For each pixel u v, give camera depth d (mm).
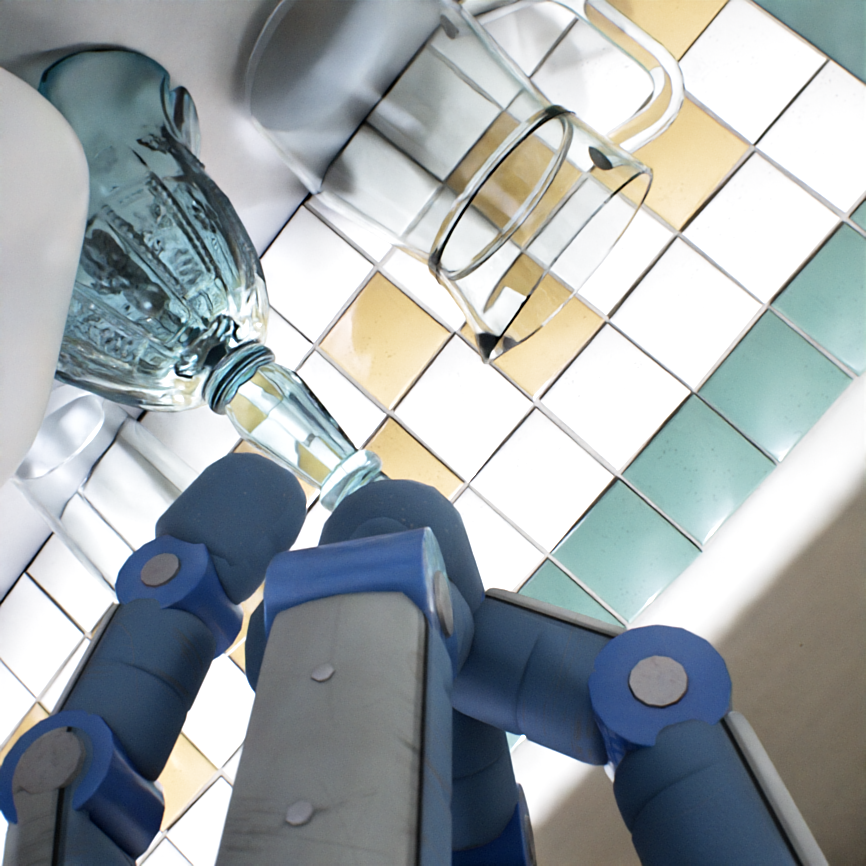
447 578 111
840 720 409
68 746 127
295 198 450
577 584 430
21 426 185
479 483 438
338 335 454
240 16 323
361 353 451
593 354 424
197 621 146
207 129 355
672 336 416
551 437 430
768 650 416
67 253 162
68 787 123
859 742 407
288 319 461
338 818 71
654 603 423
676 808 104
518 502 434
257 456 165
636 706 114
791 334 404
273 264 461
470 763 135
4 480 194
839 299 398
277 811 73
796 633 413
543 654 122
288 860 69
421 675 87
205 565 149
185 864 481
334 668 85
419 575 96
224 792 474
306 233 456
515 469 434
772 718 416
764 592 416
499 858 137
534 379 433
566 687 119
